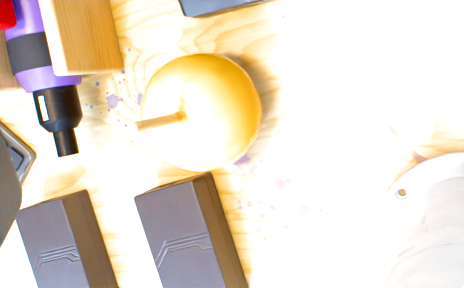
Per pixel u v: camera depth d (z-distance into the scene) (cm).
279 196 44.7
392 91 40.5
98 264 49.6
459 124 39.3
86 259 48.4
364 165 42.0
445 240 26.1
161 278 45.3
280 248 45.3
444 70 39.1
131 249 50.3
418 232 29.2
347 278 43.8
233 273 45.0
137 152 48.6
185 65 38.5
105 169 50.0
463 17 38.1
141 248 49.9
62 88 44.4
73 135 45.7
